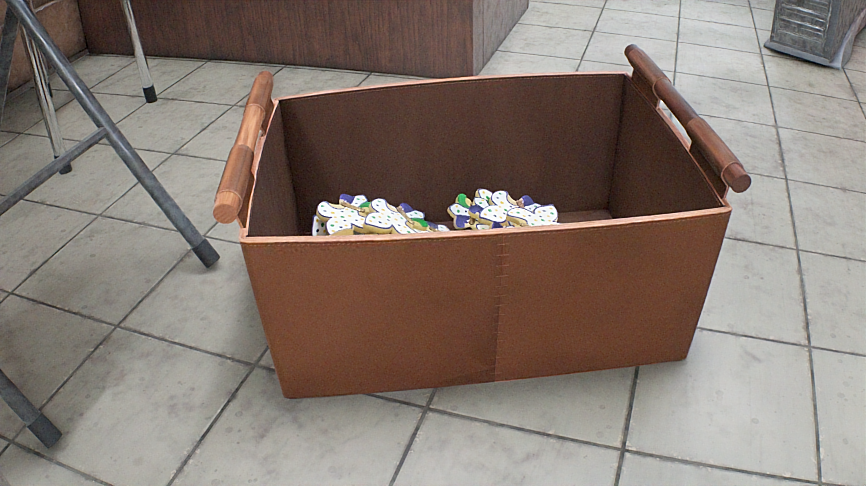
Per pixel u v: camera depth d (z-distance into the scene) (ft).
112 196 3.585
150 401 2.412
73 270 3.059
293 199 3.044
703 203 2.300
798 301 2.746
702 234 2.151
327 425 2.325
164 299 2.881
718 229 2.153
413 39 4.576
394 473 2.160
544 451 2.211
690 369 2.474
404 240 2.019
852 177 3.557
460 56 4.539
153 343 2.661
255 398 2.427
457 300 2.187
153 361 2.579
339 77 4.763
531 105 3.025
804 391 2.344
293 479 2.144
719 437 2.210
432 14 4.438
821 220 3.224
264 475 2.156
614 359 2.460
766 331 2.613
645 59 2.747
